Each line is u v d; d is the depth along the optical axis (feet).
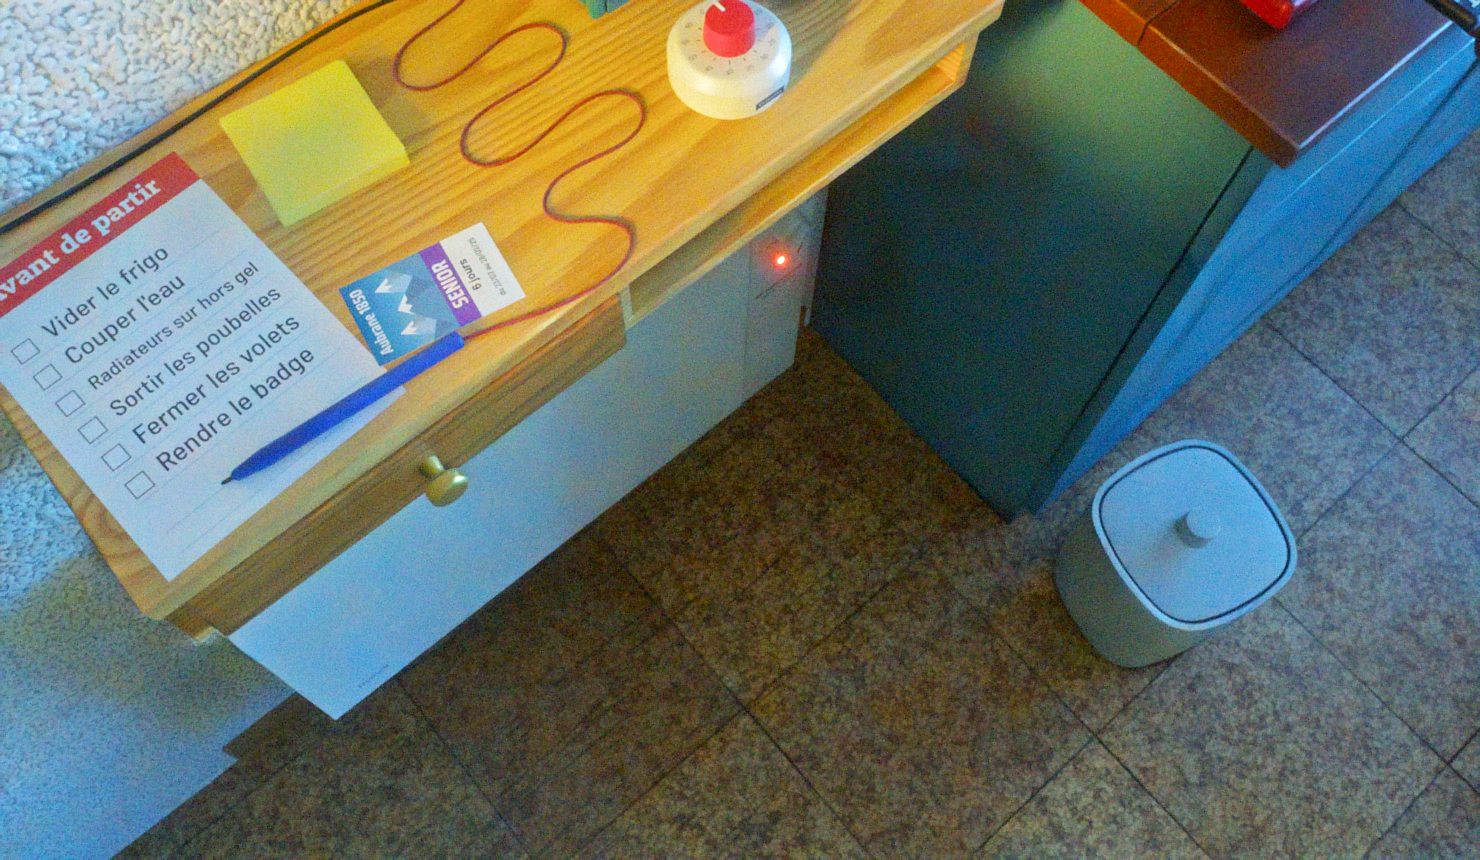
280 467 2.138
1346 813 4.980
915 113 2.801
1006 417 4.827
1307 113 2.880
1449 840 4.947
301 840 4.868
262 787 4.944
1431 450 5.611
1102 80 3.265
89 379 2.197
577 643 5.194
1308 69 2.930
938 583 5.325
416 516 3.735
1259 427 5.640
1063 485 5.058
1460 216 6.106
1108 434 4.982
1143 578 4.516
